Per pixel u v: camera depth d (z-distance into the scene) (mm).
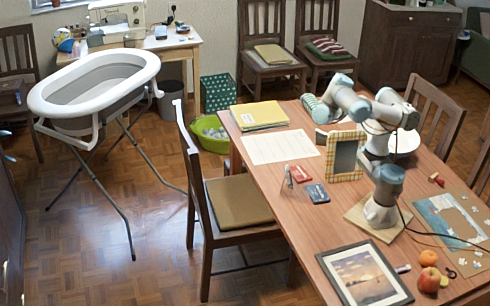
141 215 2567
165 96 3272
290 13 3552
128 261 2275
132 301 2066
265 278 2218
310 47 3485
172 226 2504
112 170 2908
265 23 3452
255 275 2233
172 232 2465
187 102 3644
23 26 2757
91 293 2086
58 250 2304
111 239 2398
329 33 3664
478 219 1504
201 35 3419
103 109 1942
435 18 3550
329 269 1309
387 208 1423
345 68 3432
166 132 3303
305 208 1552
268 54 3316
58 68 3163
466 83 4290
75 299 2047
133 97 2215
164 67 3479
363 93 2296
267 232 1878
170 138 3238
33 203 2605
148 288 2138
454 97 3989
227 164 2477
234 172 2209
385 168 1391
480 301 1293
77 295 2068
